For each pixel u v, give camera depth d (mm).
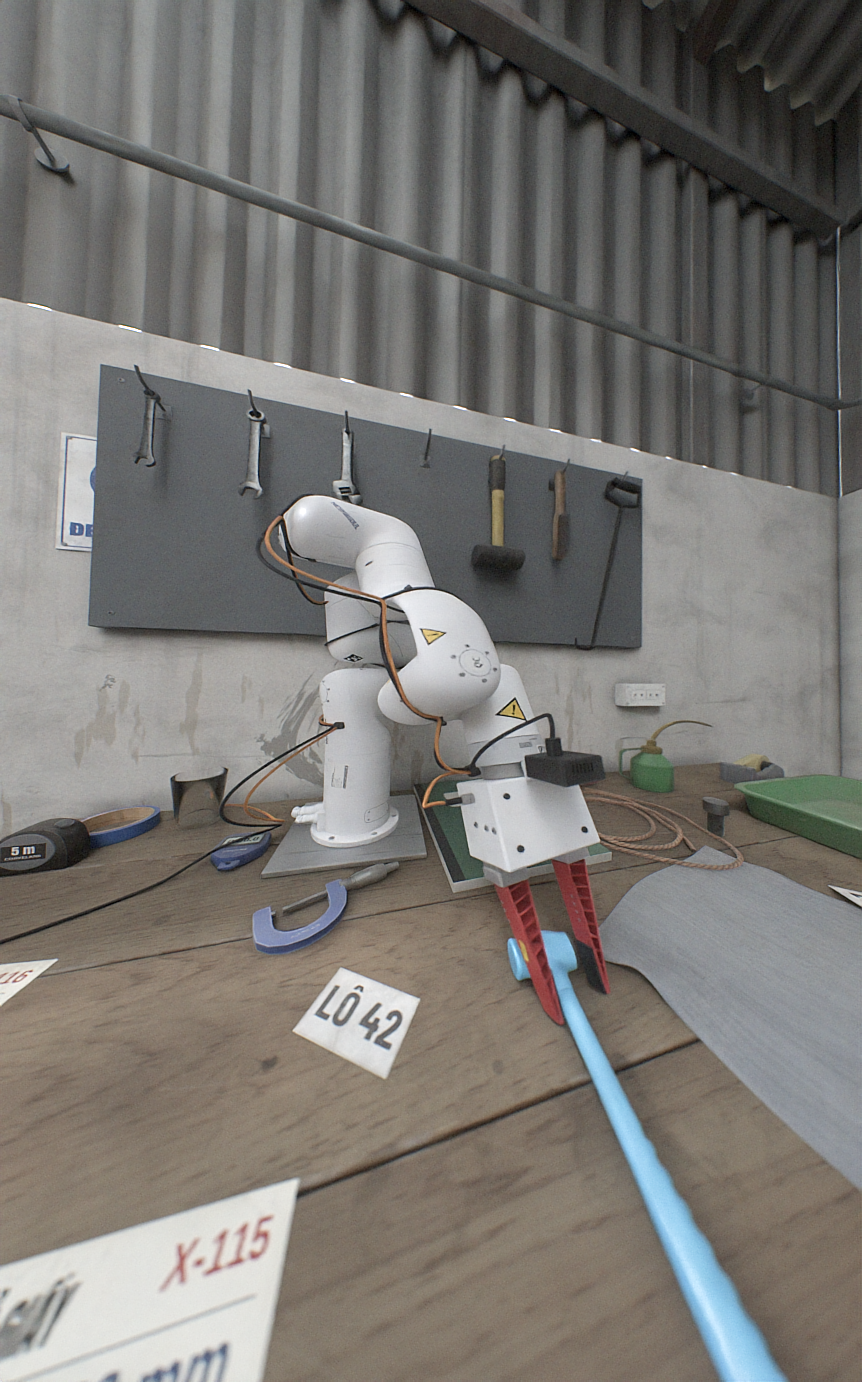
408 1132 155
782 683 920
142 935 268
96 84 538
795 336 1003
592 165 782
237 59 581
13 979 228
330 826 413
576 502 719
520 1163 145
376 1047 189
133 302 527
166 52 556
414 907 305
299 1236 126
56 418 496
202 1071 177
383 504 605
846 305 990
